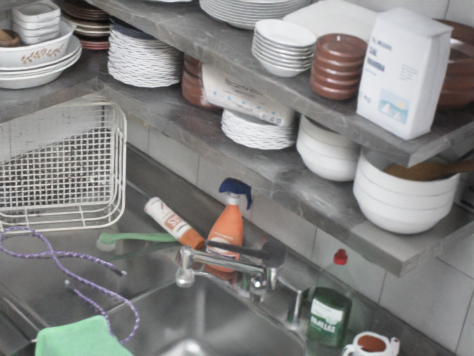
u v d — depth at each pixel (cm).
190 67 220.5
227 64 189.6
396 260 178.7
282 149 210.9
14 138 260.0
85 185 280.7
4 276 243.8
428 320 210.6
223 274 247.0
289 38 183.7
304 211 194.2
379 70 163.0
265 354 238.2
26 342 233.9
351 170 193.9
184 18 205.5
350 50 174.4
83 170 287.4
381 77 163.0
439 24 156.9
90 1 219.5
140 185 279.9
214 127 218.4
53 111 273.3
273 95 182.1
